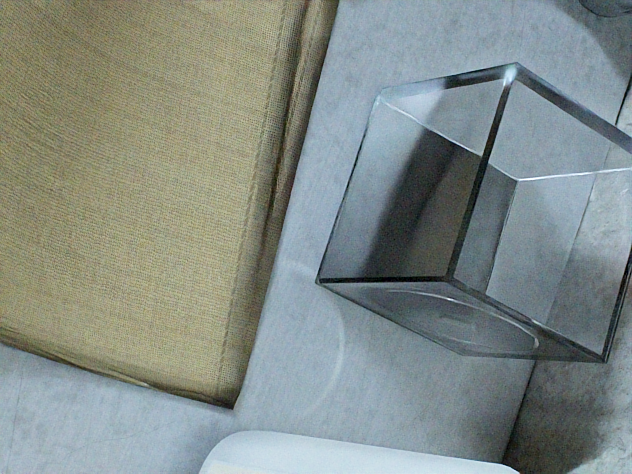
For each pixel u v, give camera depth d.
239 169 0.492
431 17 0.551
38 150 0.430
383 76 0.537
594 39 0.602
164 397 0.479
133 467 0.471
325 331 0.517
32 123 0.425
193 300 0.482
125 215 0.466
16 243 0.430
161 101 0.474
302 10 0.509
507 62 0.573
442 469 0.389
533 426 0.564
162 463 0.477
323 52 0.519
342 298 0.522
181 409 0.482
